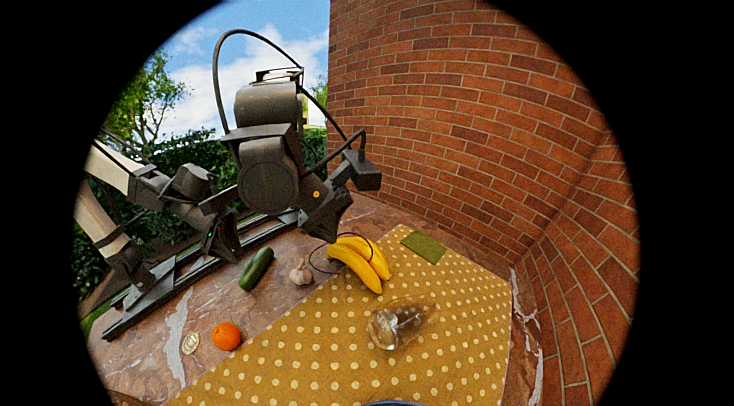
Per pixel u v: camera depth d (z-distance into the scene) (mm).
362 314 312
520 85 288
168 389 123
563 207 398
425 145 798
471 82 422
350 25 477
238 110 95
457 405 169
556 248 401
